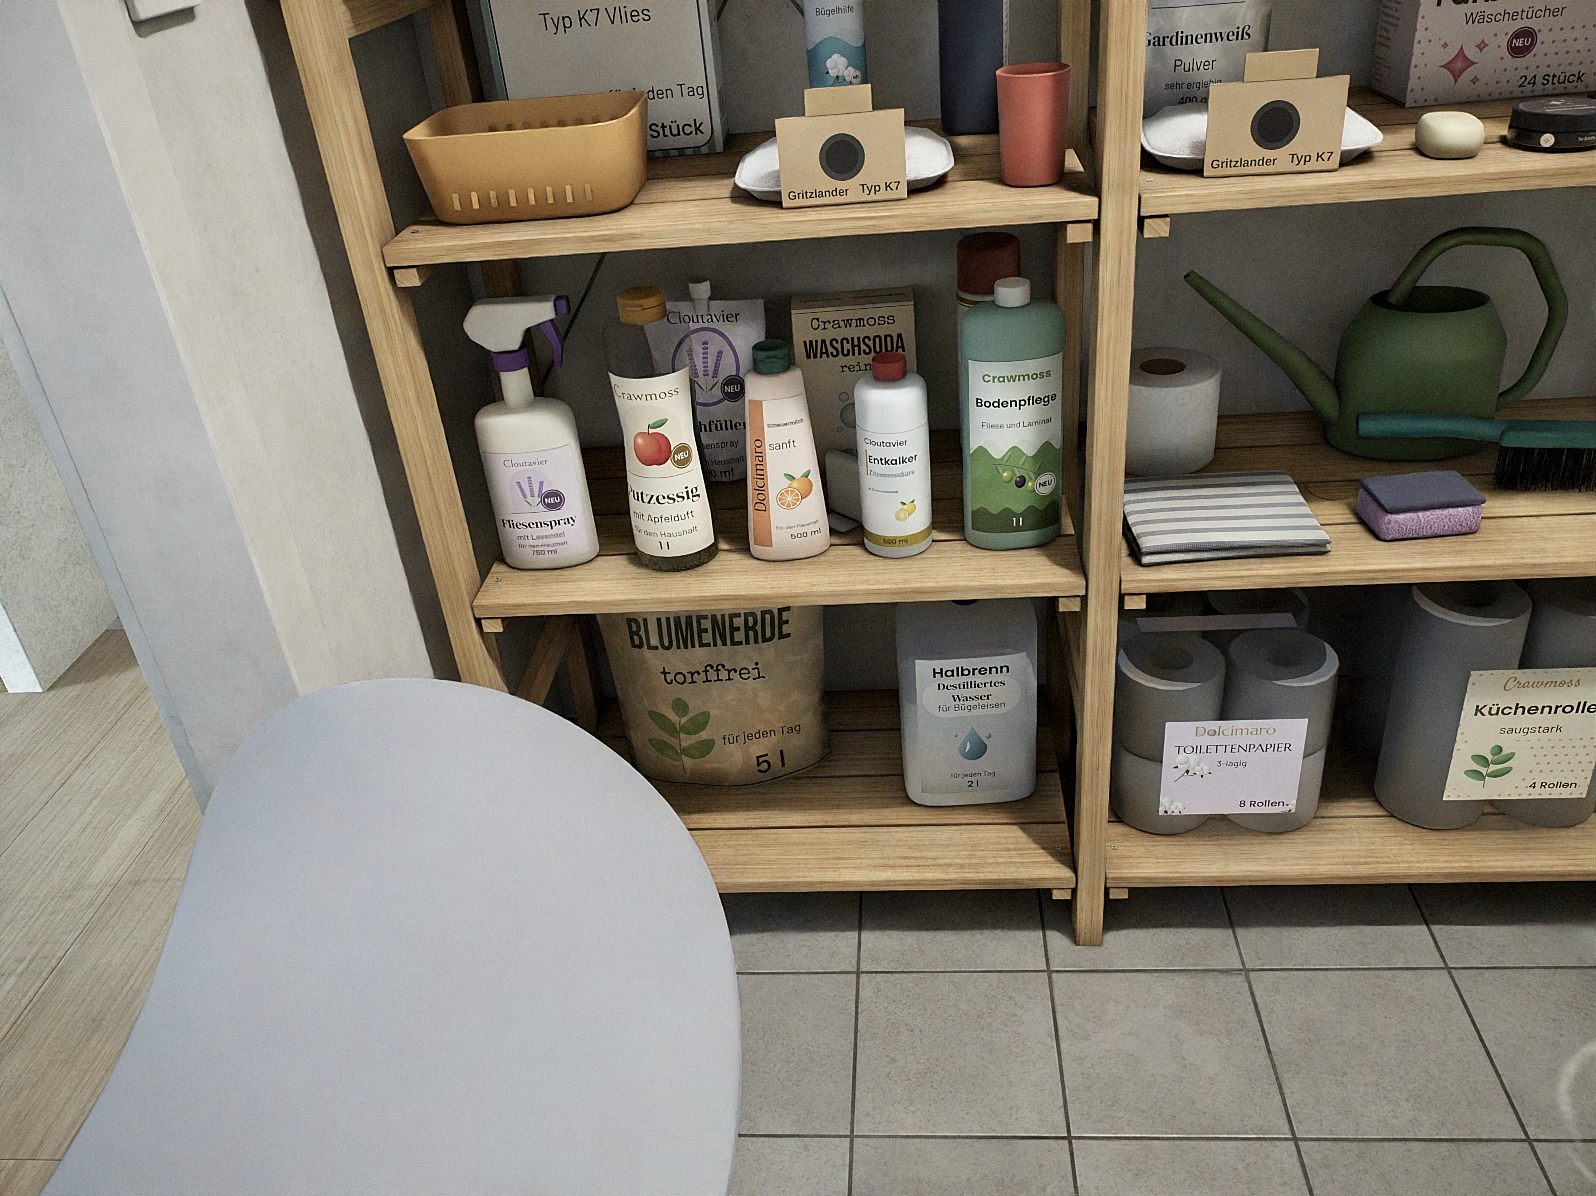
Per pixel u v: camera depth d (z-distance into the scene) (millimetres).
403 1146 611
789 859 1411
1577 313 1376
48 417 897
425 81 1334
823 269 1409
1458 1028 1267
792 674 1462
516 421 1189
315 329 1072
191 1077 660
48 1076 1369
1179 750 1320
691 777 1521
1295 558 1166
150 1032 694
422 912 746
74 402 874
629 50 1206
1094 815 1303
